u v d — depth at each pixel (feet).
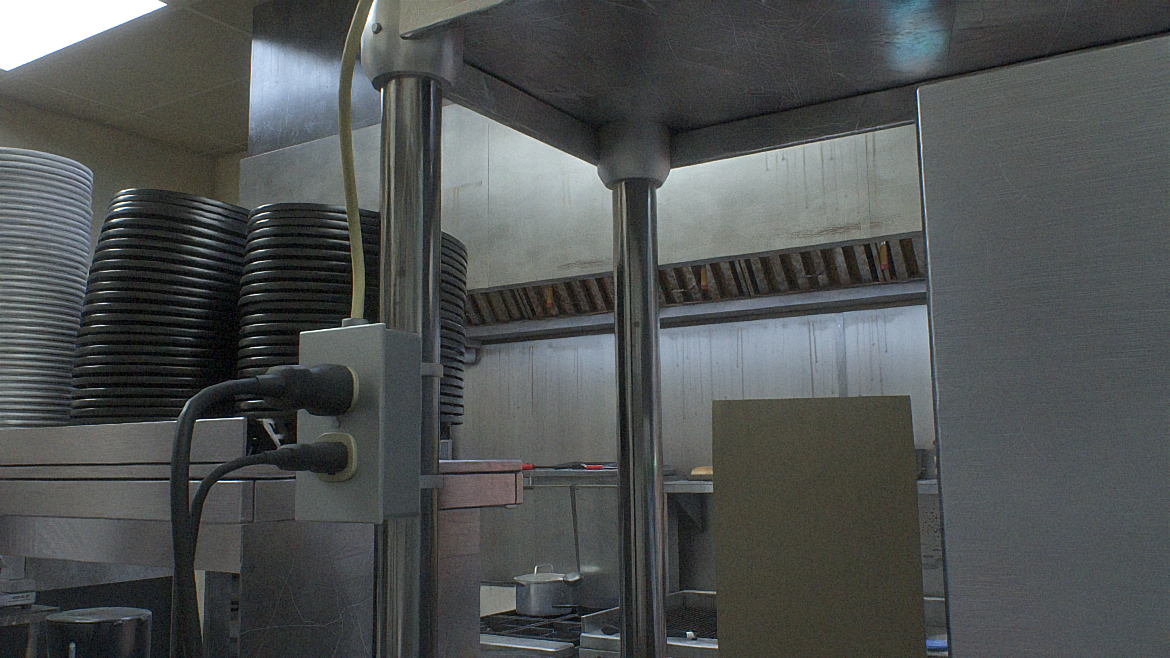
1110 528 1.288
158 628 17.131
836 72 2.600
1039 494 1.338
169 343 2.941
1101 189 1.339
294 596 2.314
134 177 17.327
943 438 1.413
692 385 12.906
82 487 2.547
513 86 2.670
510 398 14.448
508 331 13.979
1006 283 1.391
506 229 9.921
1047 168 1.378
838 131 2.773
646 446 2.861
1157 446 1.270
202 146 18.096
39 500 2.646
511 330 13.953
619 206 2.977
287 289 2.675
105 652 5.641
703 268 11.162
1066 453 1.326
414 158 2.124
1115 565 1.280
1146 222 1.305
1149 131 1.315
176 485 1.562
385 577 2.007
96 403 2.856
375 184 10.976
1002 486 1.364
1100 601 1.285
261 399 2.669
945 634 9.784
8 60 14.146
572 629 11.189
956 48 2.455
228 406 2.977
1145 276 1.299
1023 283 1.379
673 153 3.050
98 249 3.028
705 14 2.251
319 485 1.946
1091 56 1.364
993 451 1.375
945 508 1.402
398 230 2.101
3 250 3.162
